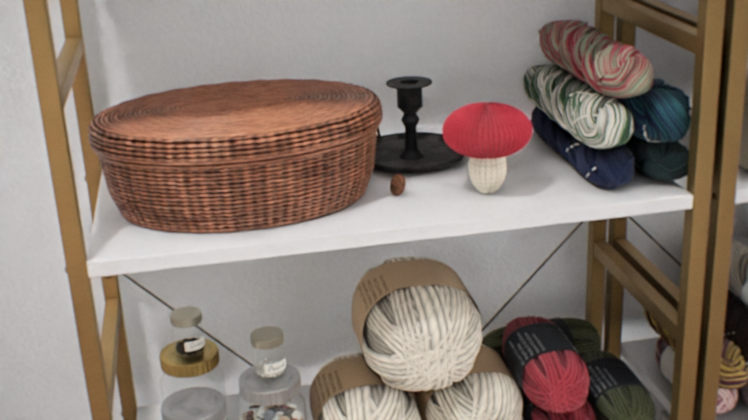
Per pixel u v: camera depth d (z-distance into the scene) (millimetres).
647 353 1502
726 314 1365
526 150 1304
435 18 1376
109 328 1280
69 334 1441
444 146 1322
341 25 1357
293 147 1061
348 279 1487
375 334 1202
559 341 1265
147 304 1446
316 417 1253
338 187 1115
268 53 1353
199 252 1058
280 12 1337
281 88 1196
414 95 1251
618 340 1522
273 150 1053
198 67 1343
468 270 1517
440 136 1341
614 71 1105
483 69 1413
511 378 1287
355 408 1218
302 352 1515
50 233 1385
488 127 1106
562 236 1525
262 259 1453
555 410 1220
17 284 1402
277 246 1071
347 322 1511
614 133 1110
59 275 1408
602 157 1146
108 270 1048
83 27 1299
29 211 1369
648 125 1136
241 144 1046
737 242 1429
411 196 1173
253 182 1070
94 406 1097
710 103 1101
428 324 1173
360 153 1127
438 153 1299
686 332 1199
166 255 1053
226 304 1467
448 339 1179
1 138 1329
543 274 1541
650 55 1449
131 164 1072
